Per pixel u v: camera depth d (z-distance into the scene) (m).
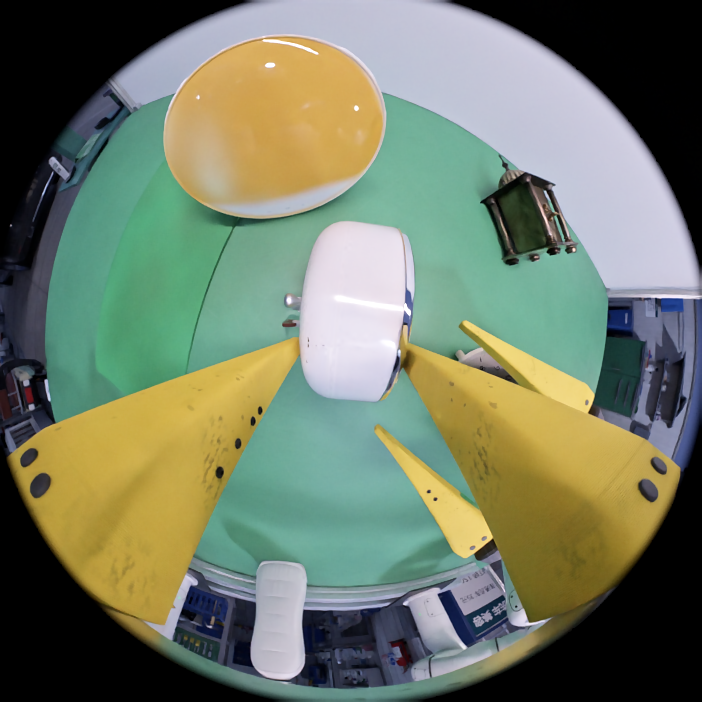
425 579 0.319
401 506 0.259
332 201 0.197
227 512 0.223
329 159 0.117
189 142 0.063
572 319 0.279
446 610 0.478
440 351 0.234
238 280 0.194
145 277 0.169
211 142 0.070
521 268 0.241
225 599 0.586
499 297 0.239
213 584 0.214
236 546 0.234
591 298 0.294
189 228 0.172
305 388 0.217
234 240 0.188
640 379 0.769
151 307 0.176
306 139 0.093
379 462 0.241
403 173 0.202
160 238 0.166
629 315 1.054
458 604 0.472
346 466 0.236
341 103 0.071
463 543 0.080
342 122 0.086
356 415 0.229
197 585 0.192
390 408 0.233
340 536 0.254
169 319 0.182
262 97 0.053
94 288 0.151
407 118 0.188
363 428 0.232
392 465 0.245
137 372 0.180
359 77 0.053
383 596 0.266
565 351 0.283
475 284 0.231
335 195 0.175
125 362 0.175
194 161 0.079
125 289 0.164
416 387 0.079
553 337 0.269
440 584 0.288
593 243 0.236
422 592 0.280
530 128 0.117
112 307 0.162
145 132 0.112
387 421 0.235
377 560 0.279
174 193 0.159
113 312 0.163
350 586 0.291
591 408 0.073
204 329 0.195
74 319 0.144
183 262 0.177
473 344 0.240
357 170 0.142
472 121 0.173
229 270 0.191
